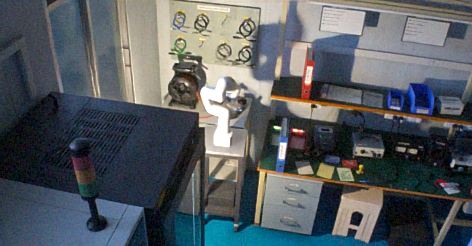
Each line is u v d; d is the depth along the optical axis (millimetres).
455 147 3057
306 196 3110
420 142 3114
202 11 3245
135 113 1836
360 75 3289
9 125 1731
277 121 3518
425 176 2984
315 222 3503
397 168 3053
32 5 1768
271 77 3459
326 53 3248
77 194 1299
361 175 2978
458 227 3472
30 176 1468
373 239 3358
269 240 3328
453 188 2853
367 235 3279
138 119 1825
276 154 3150
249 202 3678
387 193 3666
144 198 1407
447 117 2964
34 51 1836
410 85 3091
